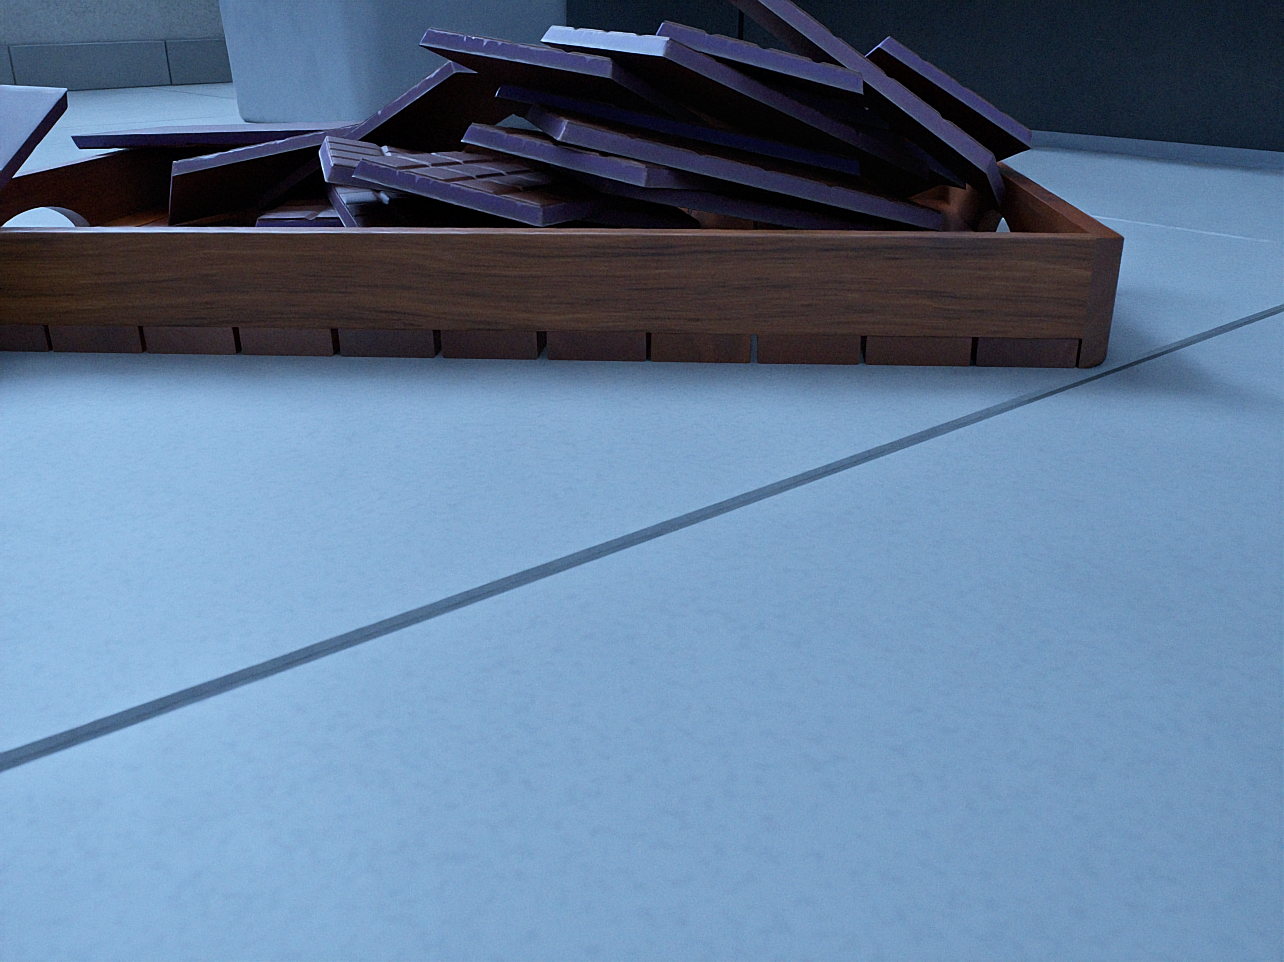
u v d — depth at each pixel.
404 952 0.132
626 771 0.164
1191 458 0.275
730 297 0.345
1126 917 0.136
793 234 0.337
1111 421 0.301
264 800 0.158
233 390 0.333
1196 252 0.510
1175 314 0.406
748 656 0.193
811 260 0.339
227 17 1.157
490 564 0.226
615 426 0.301
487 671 0.189
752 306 0.346
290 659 0.195
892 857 0.146
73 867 0.146
